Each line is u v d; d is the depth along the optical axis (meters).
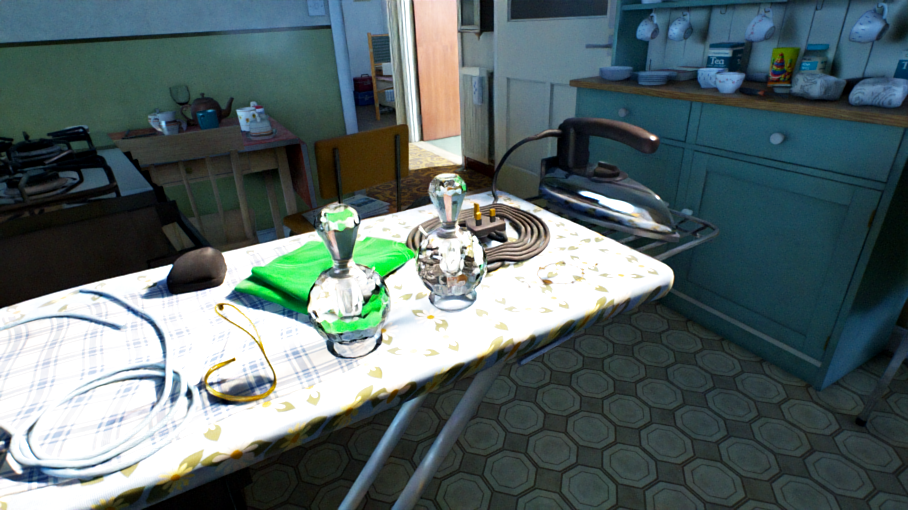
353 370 0.417
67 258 0.774
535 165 3.058
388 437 0.735
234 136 1.584
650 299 0.535
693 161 1.748
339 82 2.696
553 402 1.573
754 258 1.643
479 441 1.444
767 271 1.615
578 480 1.306
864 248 1.349
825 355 1.511
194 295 0.549
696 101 1.649
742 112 1.552
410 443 1.450
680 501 1.235
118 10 2.143
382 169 1.688
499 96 3.198
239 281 0.557
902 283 1.554
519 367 1.738
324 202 2.918
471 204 0.774
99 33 2.141
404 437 1.472
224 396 0.388
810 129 1.393
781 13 1.742
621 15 2.120
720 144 1.643
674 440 1.410
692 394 1.573
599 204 0.703
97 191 0.816
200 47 2.337
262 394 0.388
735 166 1.616
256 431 0.359
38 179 0.836
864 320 1.510
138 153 1.482
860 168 1.311
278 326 0.483
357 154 1.595
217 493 1.087
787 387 1.580
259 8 2.395
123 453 0.346
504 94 3.143
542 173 0.785
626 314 2.006
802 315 1.549
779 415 1.475
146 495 0.329
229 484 1.107
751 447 1.374
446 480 1.327
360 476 0.745
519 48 2.895
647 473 1.315
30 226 0.729
